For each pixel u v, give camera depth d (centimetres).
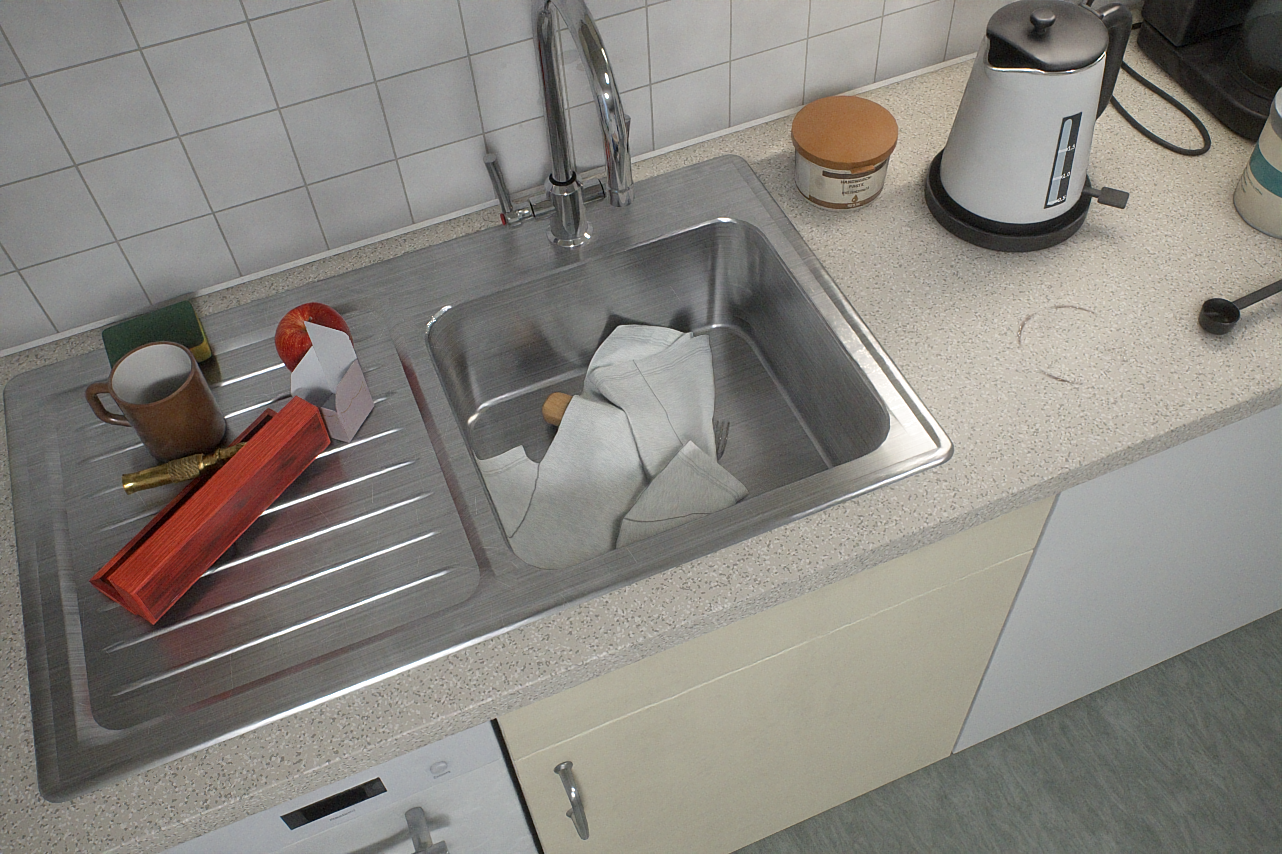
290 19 111.4
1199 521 140.4
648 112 136.5
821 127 130.8
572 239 131.4
